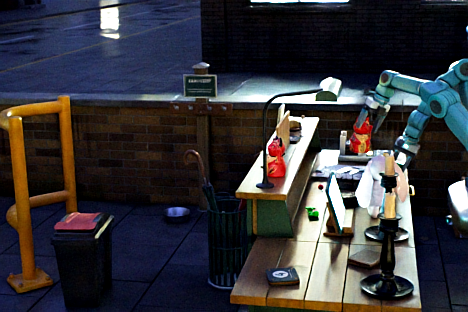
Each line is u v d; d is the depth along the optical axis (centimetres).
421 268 456.2
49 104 478.4
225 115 560.8
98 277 409.2
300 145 317.1
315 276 224.7
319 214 280.3
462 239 502.3
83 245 397.4
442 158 535.1
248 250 261.8
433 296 417.5
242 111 557.1
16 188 426.7
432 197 545.1
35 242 514.4
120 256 485.9
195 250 493.3
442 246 490.8
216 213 419.4
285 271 225.1
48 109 477.6
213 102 557.2
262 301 212.1
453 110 261.9
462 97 295.3
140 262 475.2
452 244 493.8
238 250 425.1
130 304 416.0
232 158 569.2
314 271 228.4
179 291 431.3
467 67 291.2
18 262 479.7
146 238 517.3
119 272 460.2
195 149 573.7
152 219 556.2
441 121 528.2
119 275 455.7
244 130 561.1
